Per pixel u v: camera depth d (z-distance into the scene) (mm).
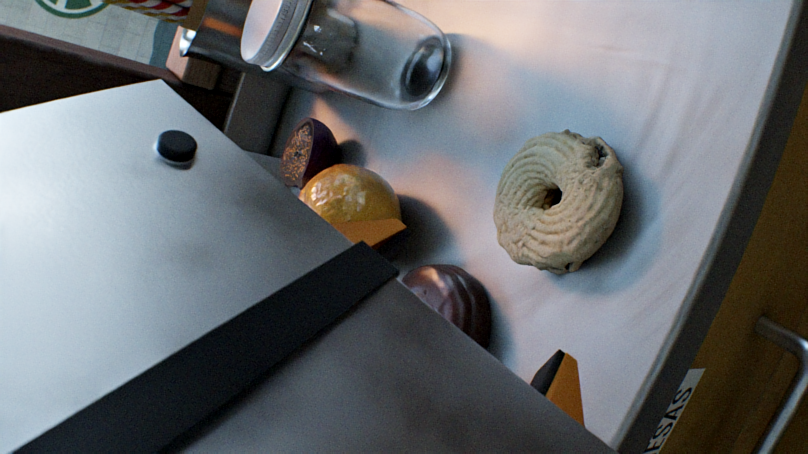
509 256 248
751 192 173
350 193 285
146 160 71
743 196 170
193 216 67
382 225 130
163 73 516
